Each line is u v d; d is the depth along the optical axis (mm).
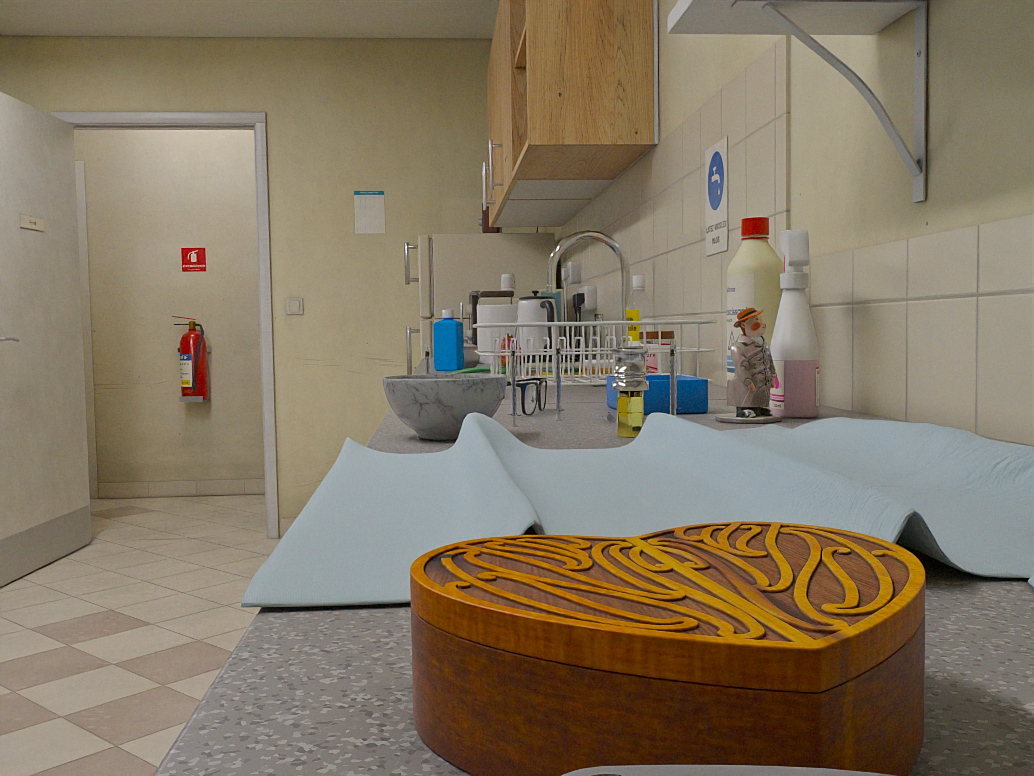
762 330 1152
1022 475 608
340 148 4867
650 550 302
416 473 751
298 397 4924
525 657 235
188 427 6265
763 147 1623
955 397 1034
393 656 343
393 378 1069
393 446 974
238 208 6208
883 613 232
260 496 6238
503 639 239
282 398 4918
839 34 1208
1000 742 265
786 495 539
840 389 1331
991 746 262
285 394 4918
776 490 555
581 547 307
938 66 1068
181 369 6097
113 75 4763
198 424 6269
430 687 263
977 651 338
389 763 258
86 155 6118
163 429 6254
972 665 324
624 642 221
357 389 4944
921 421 1108
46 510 4429
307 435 4939
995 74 960
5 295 4108
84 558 4568
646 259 2554
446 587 262
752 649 211
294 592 413
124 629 3450
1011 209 938
